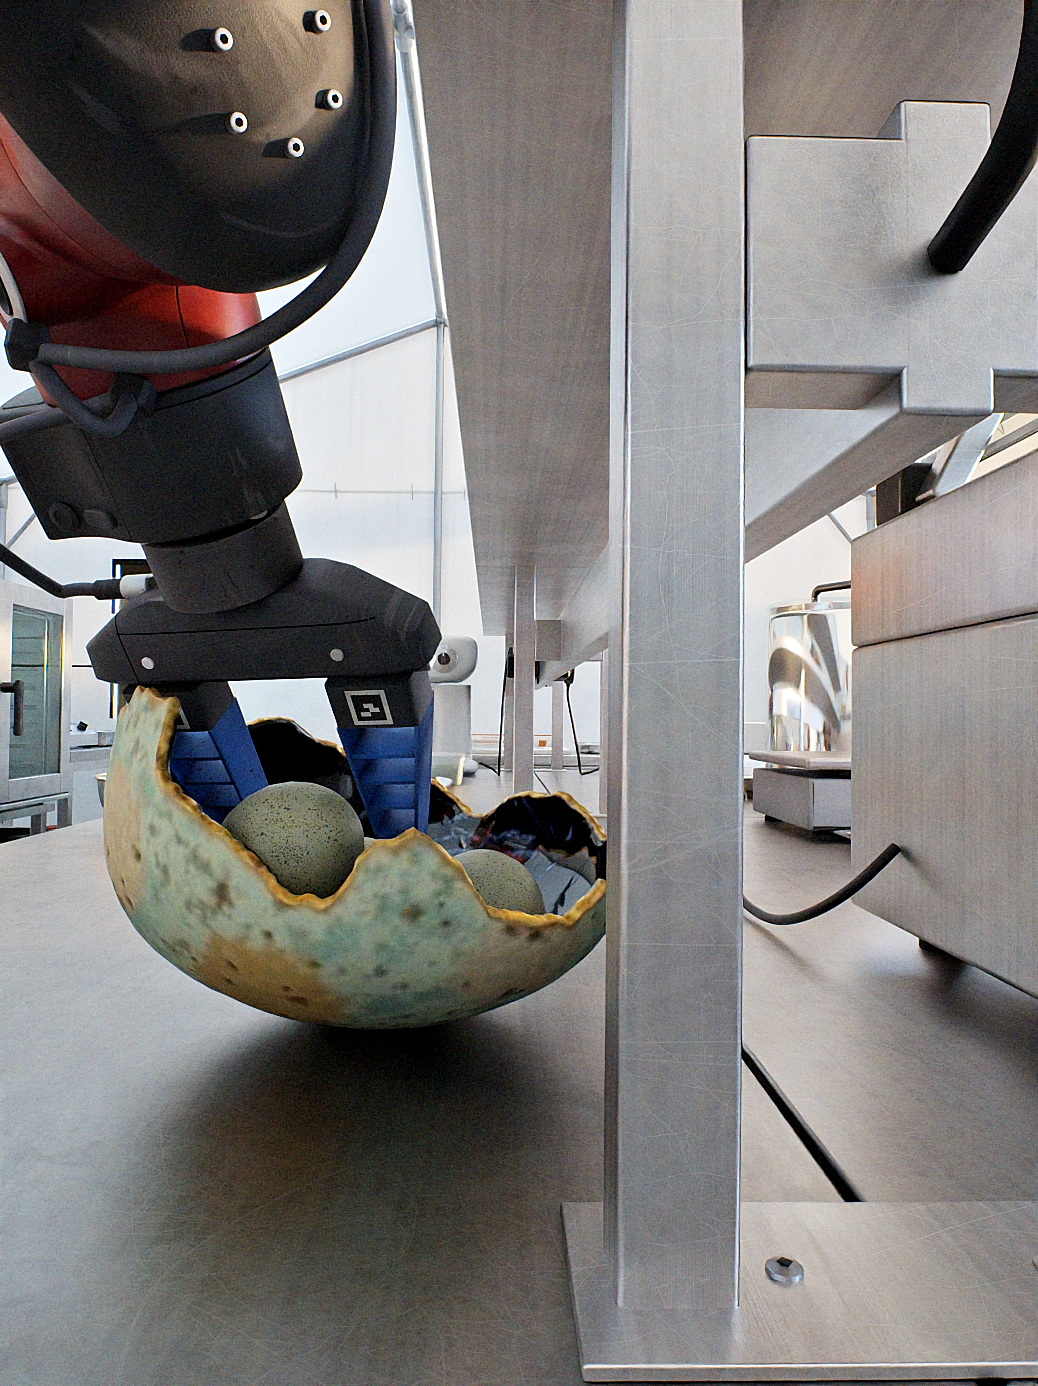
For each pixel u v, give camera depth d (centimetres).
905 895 54.6
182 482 32.7
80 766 353.9
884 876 57.6
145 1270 24.0
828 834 113.4
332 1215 26.9
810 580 443.6
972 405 22.8
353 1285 23.5
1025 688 42.5
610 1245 23.3
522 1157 30.6
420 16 29.8
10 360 27.0
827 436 27.8
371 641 37.6
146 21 16.7
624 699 22.5
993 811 45.1
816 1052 40.6
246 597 36.6
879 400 24.1
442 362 439.8
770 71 32.2
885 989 50.2
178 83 17.6
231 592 36.3
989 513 45.7
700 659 22.5
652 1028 22.3
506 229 43.0
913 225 22.9
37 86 17.3
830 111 34.3
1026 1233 25.4
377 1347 21.2
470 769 229.7
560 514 103.6
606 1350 20.6
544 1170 29.7
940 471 54.6
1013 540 43.6
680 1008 22.3
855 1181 29.1
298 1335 21.6
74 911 67.6
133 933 61.2
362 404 443.2
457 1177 29.2
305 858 36.1
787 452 31.7
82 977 50.8
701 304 22.7
